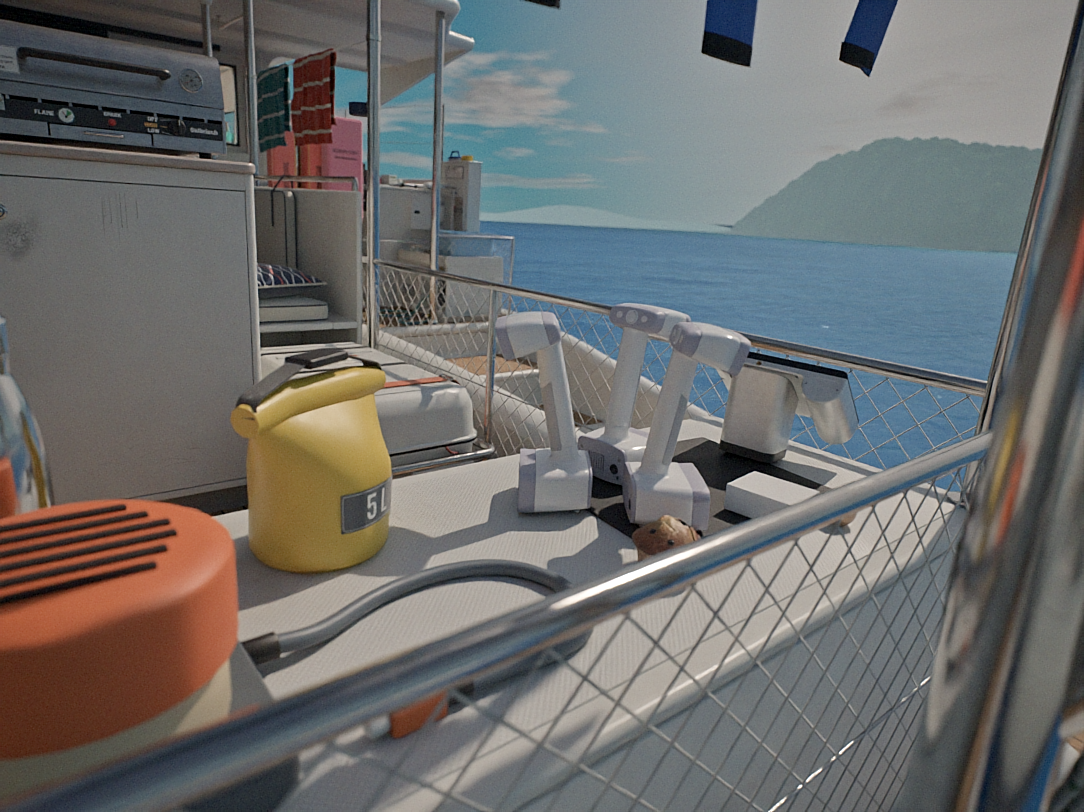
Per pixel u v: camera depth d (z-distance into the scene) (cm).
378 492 69.6
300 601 63.0
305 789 43.1
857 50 78.9
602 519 83.9
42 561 38.0
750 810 67.9
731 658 59.5
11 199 141.2
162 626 36.3
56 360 152.6
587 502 83.4
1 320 49.8
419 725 48.3
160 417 168.7
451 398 189.1
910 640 85.7
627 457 91.5
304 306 247.1
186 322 167.2
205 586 38.7
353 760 45.6
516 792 44.7
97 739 35.1
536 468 83.5
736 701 60.5
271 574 67.2
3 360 50.4
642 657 58.3
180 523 43.8
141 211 155.9
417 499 86.4
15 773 34.6
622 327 94.5
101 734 35.1
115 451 164.3
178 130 160.8
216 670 40.7
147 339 162.8
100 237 152.2
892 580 76.9
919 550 82.3
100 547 39.7
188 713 39.7
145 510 44.6
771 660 63.1
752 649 61.1
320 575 67.6
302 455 63.9
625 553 76.1
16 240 143.3
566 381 83.0
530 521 82.4
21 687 32.9
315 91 272.1
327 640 57.7
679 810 58.8
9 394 50.5
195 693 40.1
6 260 143.0
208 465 178.7
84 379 156.8
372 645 57.5
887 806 96.8
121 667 35.0
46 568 37.7
